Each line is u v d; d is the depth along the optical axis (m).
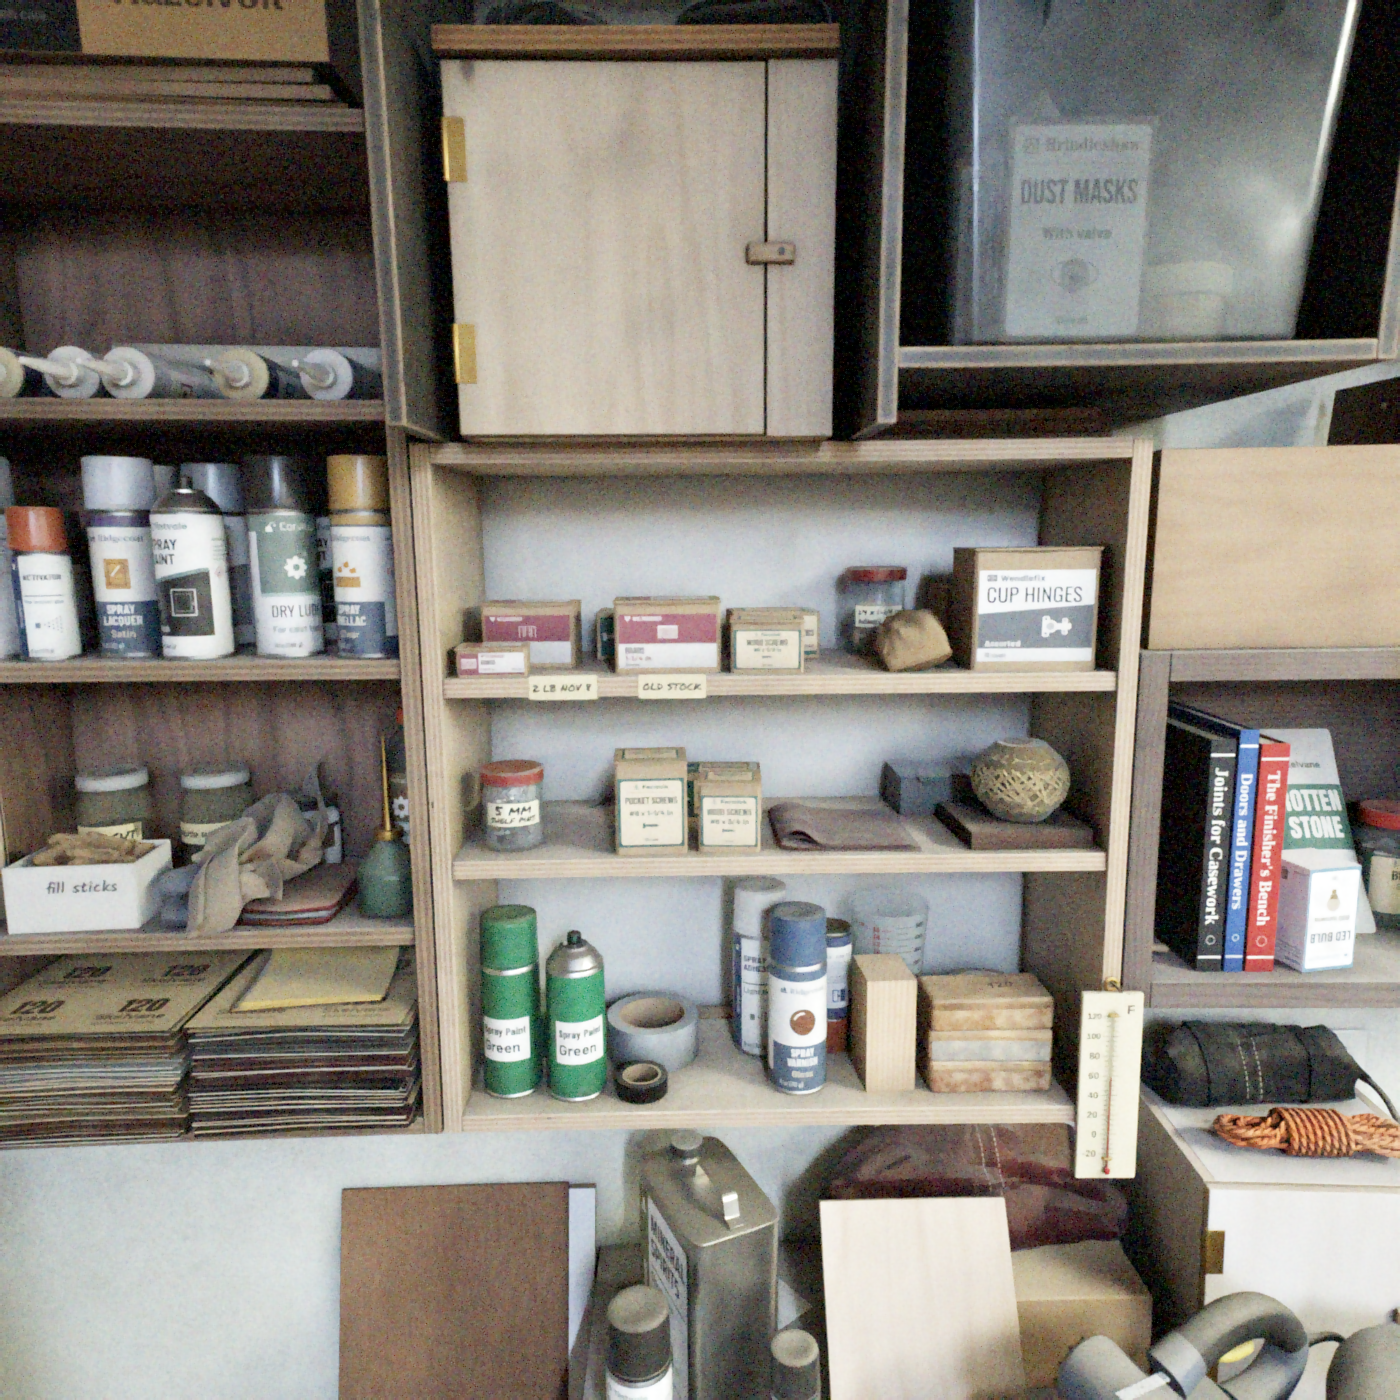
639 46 0.859
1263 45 0.997
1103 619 1.061
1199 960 1.102
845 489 1.230
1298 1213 1.082
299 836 1.148
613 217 0.894
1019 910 1.321
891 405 0.832
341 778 1.274
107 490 1.018
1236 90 1.042
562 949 1.104
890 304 0.819
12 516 0.999
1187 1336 0.941
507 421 0.919
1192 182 1.127
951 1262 1.142
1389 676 1.031
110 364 0.945
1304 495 1.022
